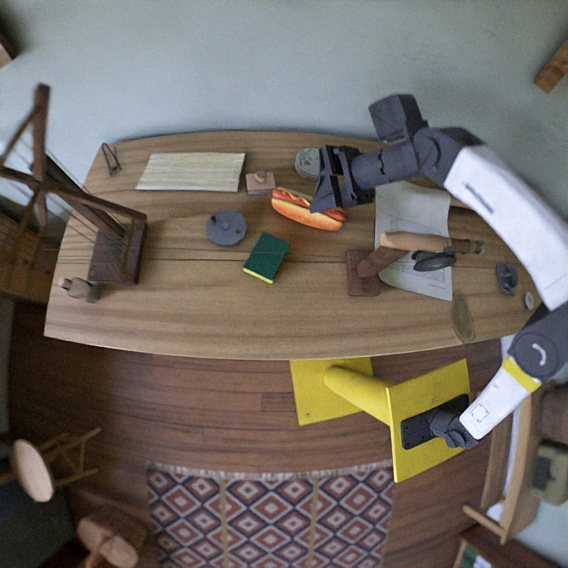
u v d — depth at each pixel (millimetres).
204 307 412
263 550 823
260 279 430
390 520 874
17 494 550
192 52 349
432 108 435
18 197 719
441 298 426
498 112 373
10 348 1109
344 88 433
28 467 530
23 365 1086
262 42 337
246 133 542
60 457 924
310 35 318
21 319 1181
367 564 755
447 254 307
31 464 539
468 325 408
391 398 405
